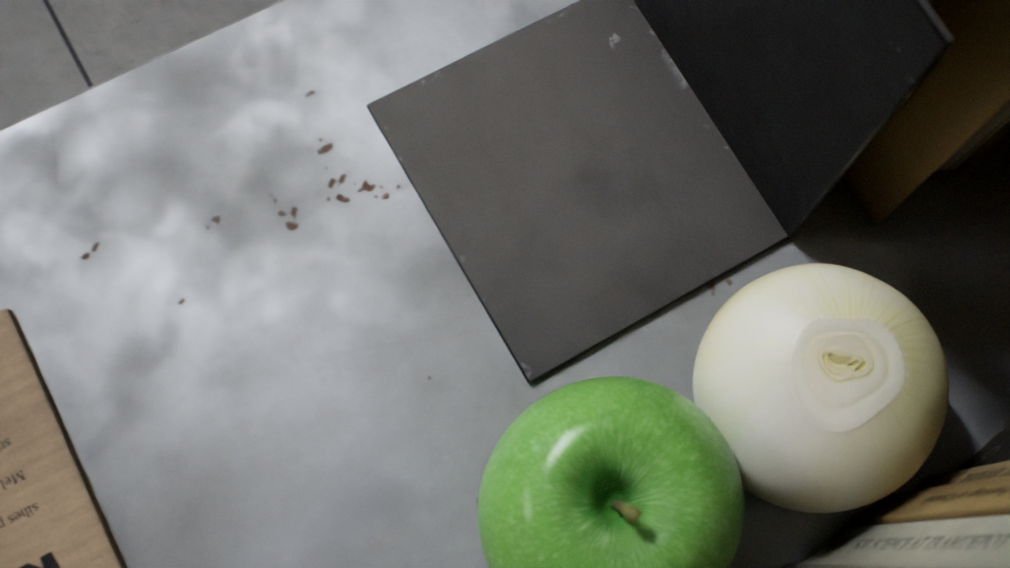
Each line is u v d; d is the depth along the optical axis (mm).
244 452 323
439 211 344
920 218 359
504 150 351
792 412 281
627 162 353
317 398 329
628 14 367
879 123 259
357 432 327
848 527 325
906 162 316
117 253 336
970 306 352
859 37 247
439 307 339
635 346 341
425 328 337
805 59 276
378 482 324
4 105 1388
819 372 282
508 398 333
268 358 331
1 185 339
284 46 358
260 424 326
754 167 346
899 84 242
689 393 338
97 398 324
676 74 363
